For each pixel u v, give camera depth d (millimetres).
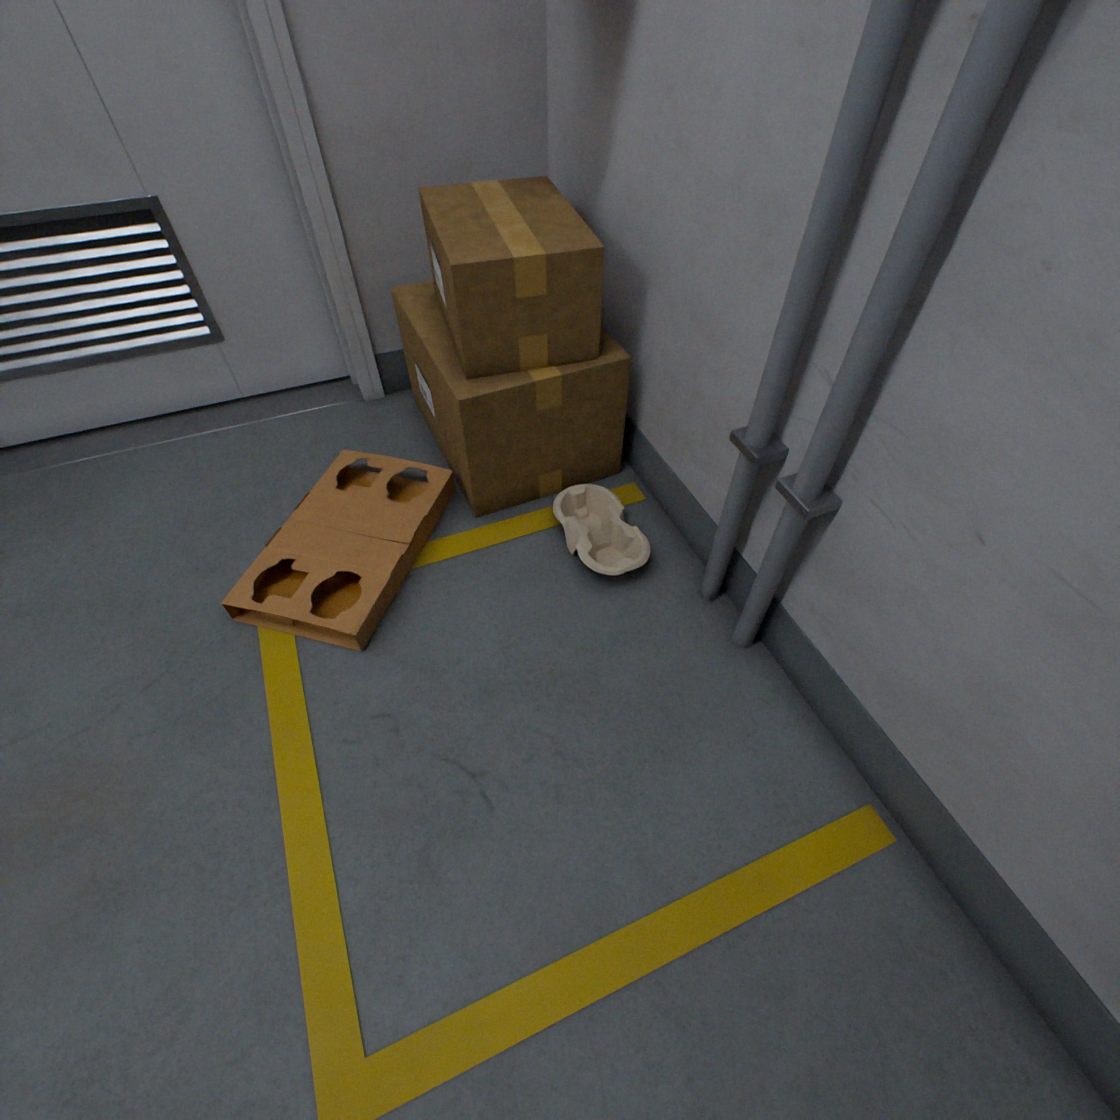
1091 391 433
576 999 654
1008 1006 656
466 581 1022
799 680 887
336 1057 620
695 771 817
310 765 814
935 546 598
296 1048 626
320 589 1004
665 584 1024
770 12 587
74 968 667
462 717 863
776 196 651
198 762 816
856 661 762
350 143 1010
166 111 960
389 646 937
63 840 751
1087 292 417
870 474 648
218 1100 599
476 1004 650
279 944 684
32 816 769
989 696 593
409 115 1014
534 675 908
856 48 517
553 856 747
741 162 684
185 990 656
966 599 584
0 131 905
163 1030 634
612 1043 631
